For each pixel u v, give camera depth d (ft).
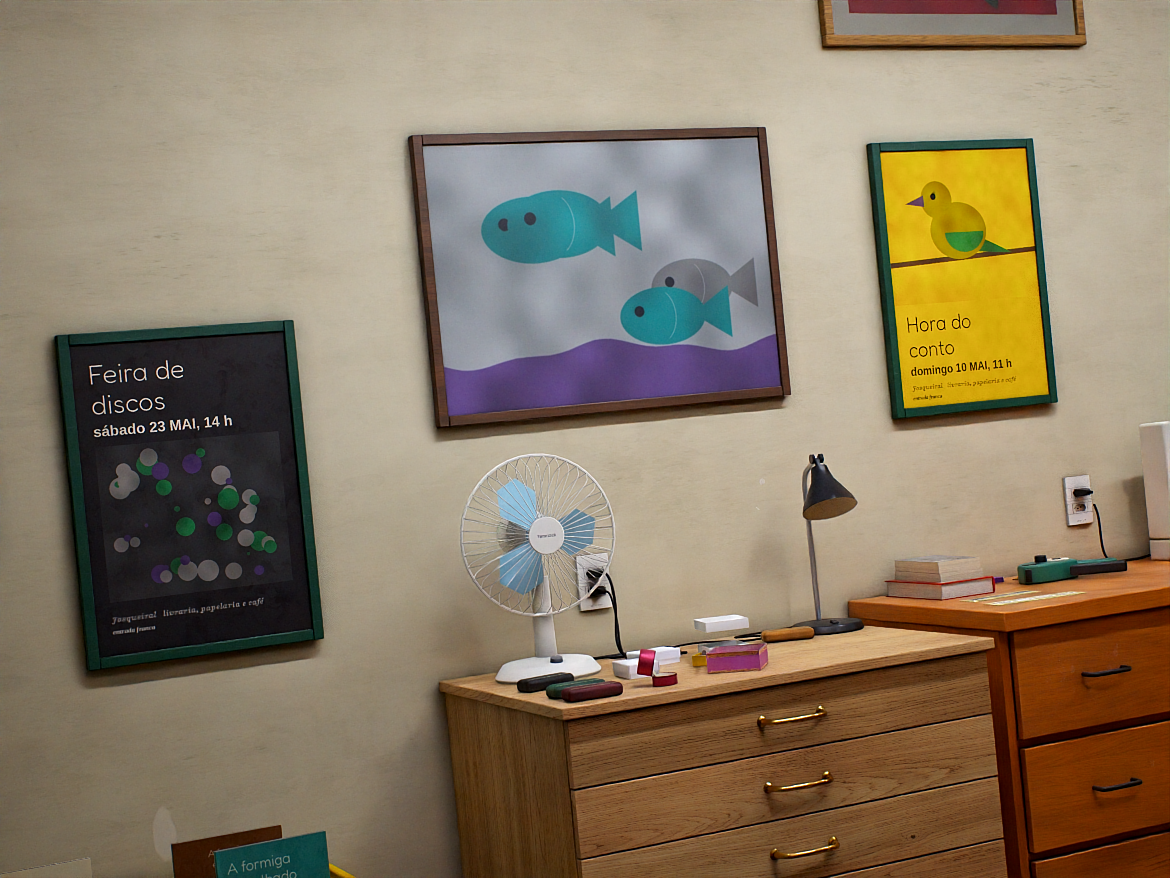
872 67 14.635
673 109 13.893
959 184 14.860
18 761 11.798
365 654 12.764
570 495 13.439
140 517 12.101
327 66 12.796
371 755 12.757
